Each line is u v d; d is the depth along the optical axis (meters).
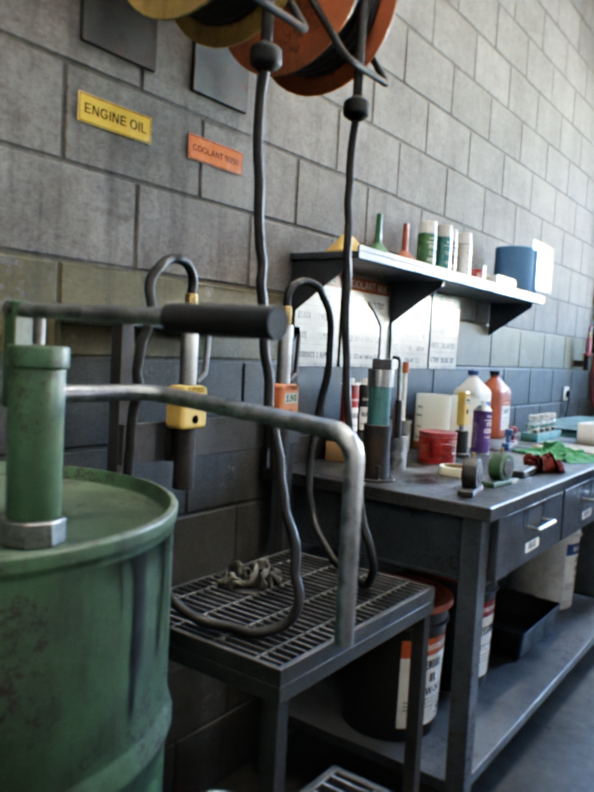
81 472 1.201
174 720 1.898
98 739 0.802
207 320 0.649
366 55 1.666
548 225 3.992
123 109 1.597
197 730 1.979
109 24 1.540
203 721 1.992
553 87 3.869
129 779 0.843
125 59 1.587
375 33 1.651
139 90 1.640
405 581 1.691
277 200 2.064
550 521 1.986
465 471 1.824
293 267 2.141
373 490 1.865
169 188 1.733
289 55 1.613
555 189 4.047
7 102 1.383
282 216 2.089
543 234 3.937
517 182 3.560
